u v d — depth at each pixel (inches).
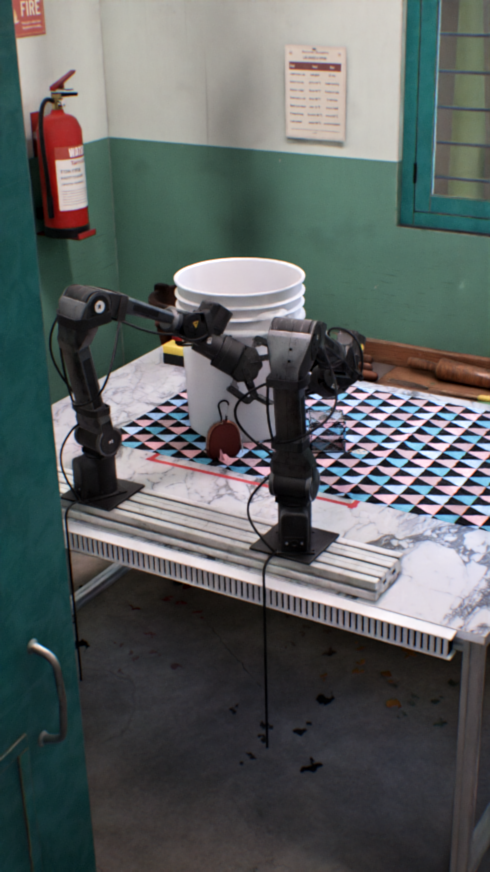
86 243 163.77
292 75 145.28
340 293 153.28
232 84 150.49
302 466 84.81
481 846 92.09
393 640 82.38
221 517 92.88
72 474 100.85
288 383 81.45
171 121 157.24
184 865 102.60
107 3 155.81
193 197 159.77
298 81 145.15
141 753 116.39
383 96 140.57
